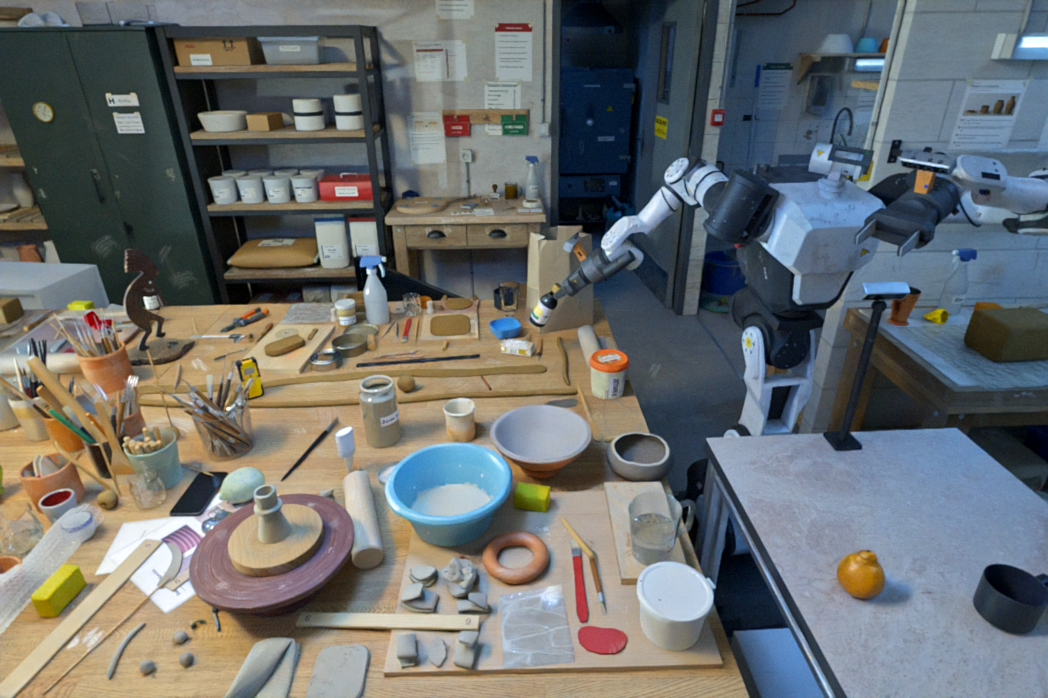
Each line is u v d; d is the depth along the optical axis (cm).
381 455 155.7
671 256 422.2
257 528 116.1
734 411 319.6
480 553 124.2
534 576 117.0
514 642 104.9
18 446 160.4
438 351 207.0
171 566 122.7
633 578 116.0
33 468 138.4
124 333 216.9
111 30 296.1
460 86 359.0
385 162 372.7
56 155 321.0
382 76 355.1
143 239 342.5
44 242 361.7
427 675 101.7
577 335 217.2
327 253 361.6
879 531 115.3
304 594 105.7
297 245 369.6
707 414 317.2
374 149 330.6
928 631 95.9
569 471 149.3
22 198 365.4
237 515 122.5
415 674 101.5
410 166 378.3
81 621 111.1
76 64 302.3
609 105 540.2
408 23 343.5
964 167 120.5
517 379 189.7
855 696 86.6
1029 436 253.4
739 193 139.8
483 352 206.1
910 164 117.7
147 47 300.1
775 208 144.4
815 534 114.7
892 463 133.5
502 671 101.7
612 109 541.8
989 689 87.4
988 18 199.2
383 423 154.6
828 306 156.5
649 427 307.1
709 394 334.9
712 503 143.7
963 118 212.9
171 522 134.6
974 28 200.4
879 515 119.1
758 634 154.4
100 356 179.0
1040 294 244.5
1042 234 133.0
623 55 599.9
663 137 419.8
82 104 309.9
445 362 200.0
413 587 112.7
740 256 168.9
